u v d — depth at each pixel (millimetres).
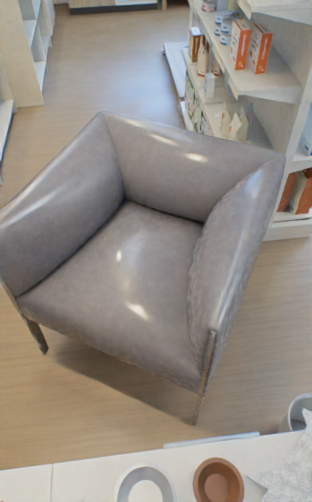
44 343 1526
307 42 1276
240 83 1353
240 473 541
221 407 1414
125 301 1151
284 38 1442
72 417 1401
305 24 1277
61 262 1263
